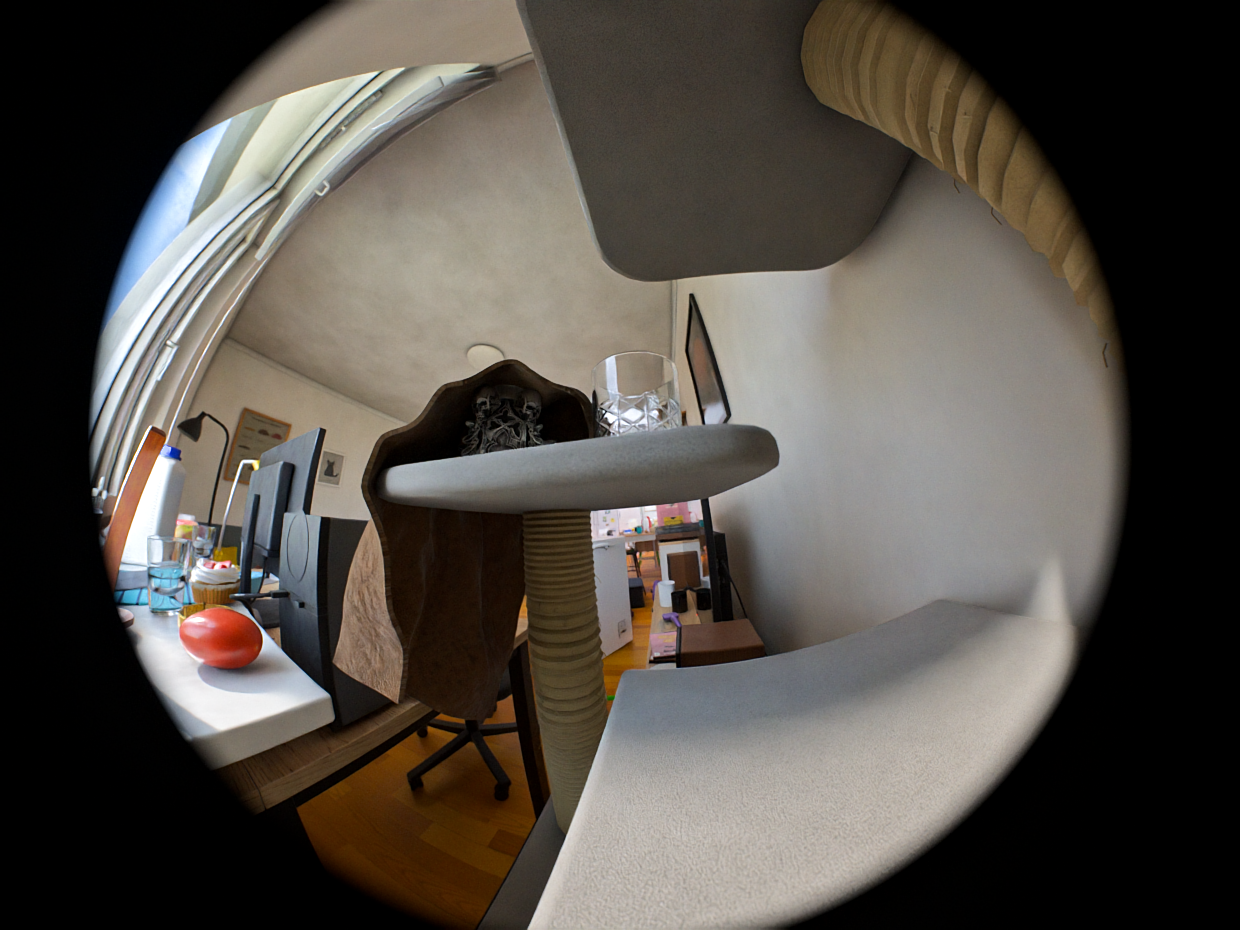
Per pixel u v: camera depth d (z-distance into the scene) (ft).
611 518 21.547
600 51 0.231
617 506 0.993
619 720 0.375
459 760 1.646
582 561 0.893
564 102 0.332
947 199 0.272
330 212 2.224
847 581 1.038
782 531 1.904
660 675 0.533
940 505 0.528
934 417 0.547
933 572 0.522
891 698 0.218
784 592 1.826
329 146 1.083
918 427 0.622
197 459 2.417
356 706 0.455
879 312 0.707
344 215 2.385
